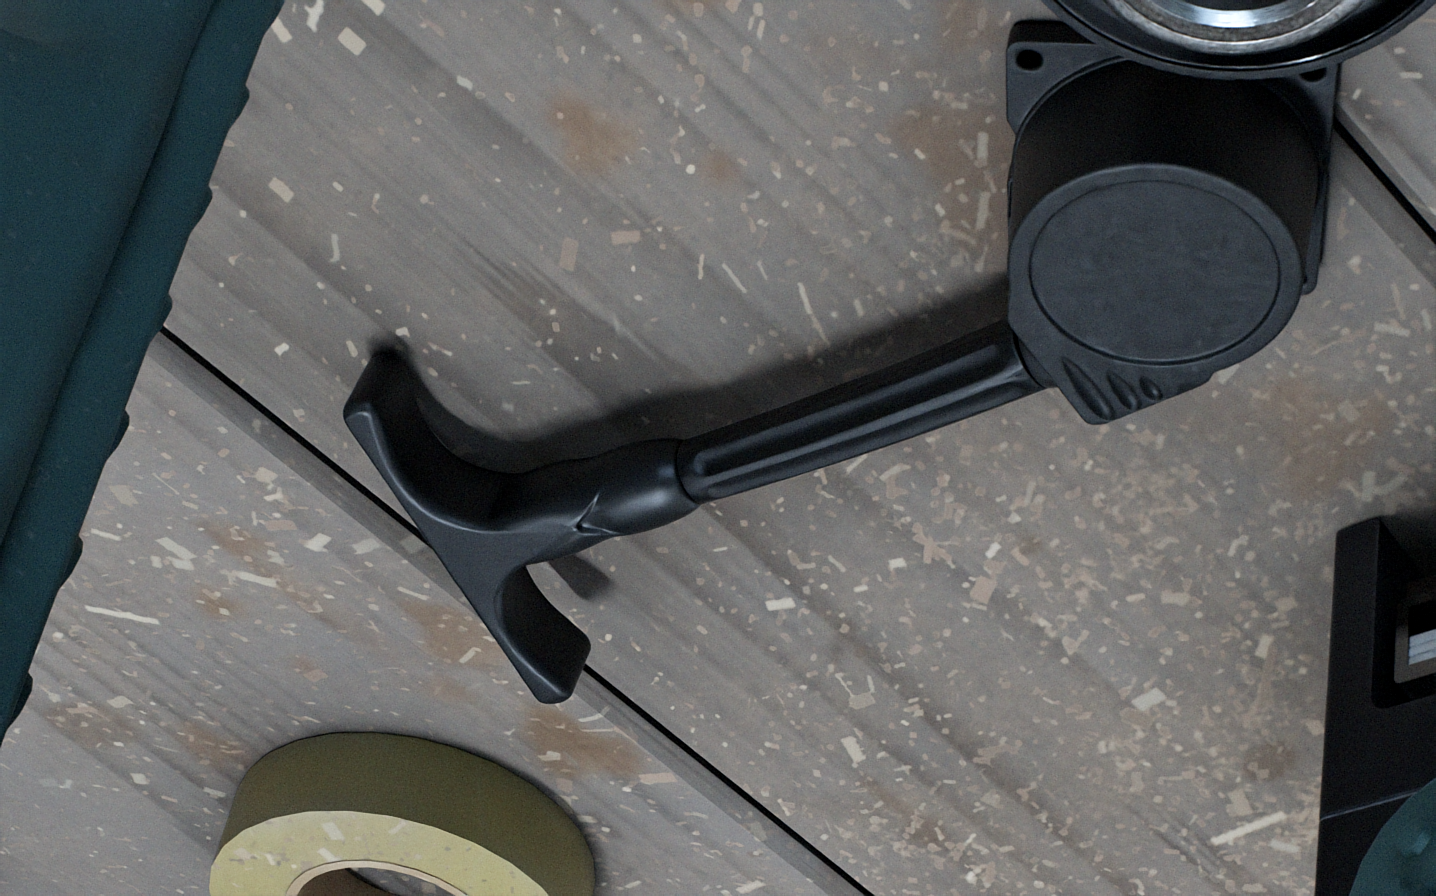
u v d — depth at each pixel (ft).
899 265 1.430
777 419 1.467
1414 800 0.697
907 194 1.393
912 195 1.393
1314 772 1.674
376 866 1.819
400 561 1.680
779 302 1.465
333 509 1.655
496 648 1.727
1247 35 1.149
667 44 1.350
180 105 0.487
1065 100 1.296
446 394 1.564
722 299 1.471
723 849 1.843
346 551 1.683
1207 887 1.779
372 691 1.783
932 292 1.440
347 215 1.474
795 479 1.564
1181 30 1.153
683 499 1.505
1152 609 1.591
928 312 1.451
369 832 1.793
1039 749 1.705
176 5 0.496
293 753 1.830
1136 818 1.739
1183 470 1.503
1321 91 1.281
